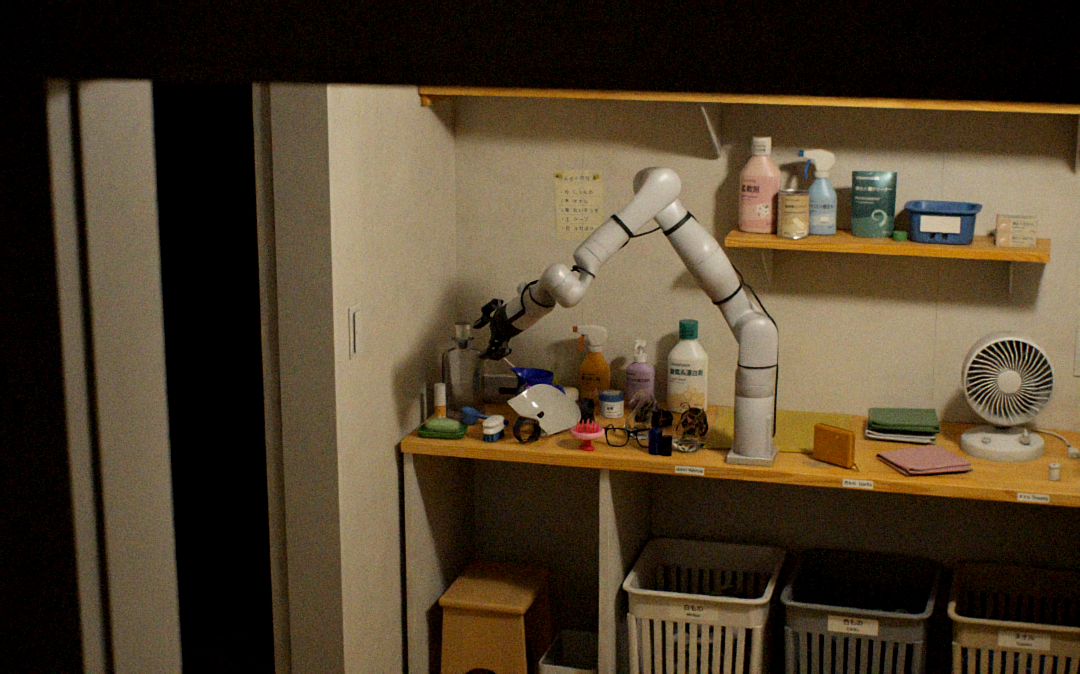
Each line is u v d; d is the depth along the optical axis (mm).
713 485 4900
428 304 4753
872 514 4798
